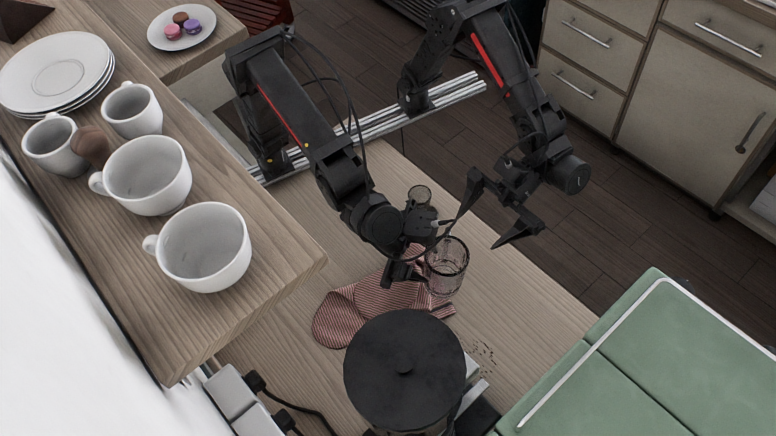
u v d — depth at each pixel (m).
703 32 1.696
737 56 1.659
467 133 2.513
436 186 1.267
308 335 1.100
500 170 0.944
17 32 0.826
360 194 0.883
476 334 1.074
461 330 1.081
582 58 2.137
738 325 1.951
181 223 0.567
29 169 0.692
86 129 0.611
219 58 1.629
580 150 2.412
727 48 1.668
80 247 0.623
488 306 1.103
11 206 0.513
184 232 0.575
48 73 0.758
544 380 0.623
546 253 2.161
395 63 2.791
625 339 0.640
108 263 0.609
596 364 0.628
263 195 0.641
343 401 1.026
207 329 0.558
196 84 1.631
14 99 0.721
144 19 1.680
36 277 0.420
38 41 0.775
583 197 2.284
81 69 0.754
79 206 0.654
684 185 2.127
